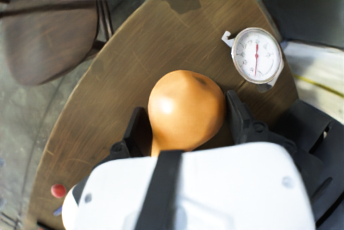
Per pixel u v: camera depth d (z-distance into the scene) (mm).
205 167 56
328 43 535
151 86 154
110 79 142
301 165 61
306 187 51
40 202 194
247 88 179
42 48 337
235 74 168
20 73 340
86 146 167
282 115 218
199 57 151
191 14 129
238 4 130
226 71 164
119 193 56
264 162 51
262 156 53
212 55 152
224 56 155
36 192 182
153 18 125
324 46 612
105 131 164
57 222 229
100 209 51
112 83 144
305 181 54
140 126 120
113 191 57
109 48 129
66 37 351
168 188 51
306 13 535
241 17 138
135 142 106
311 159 60
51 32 329
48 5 285
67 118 147
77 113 148
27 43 314
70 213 115
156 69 148
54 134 150
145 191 51
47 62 356
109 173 65
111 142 172
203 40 144
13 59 311
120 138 172
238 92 179
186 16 130
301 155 65
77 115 149
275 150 53
